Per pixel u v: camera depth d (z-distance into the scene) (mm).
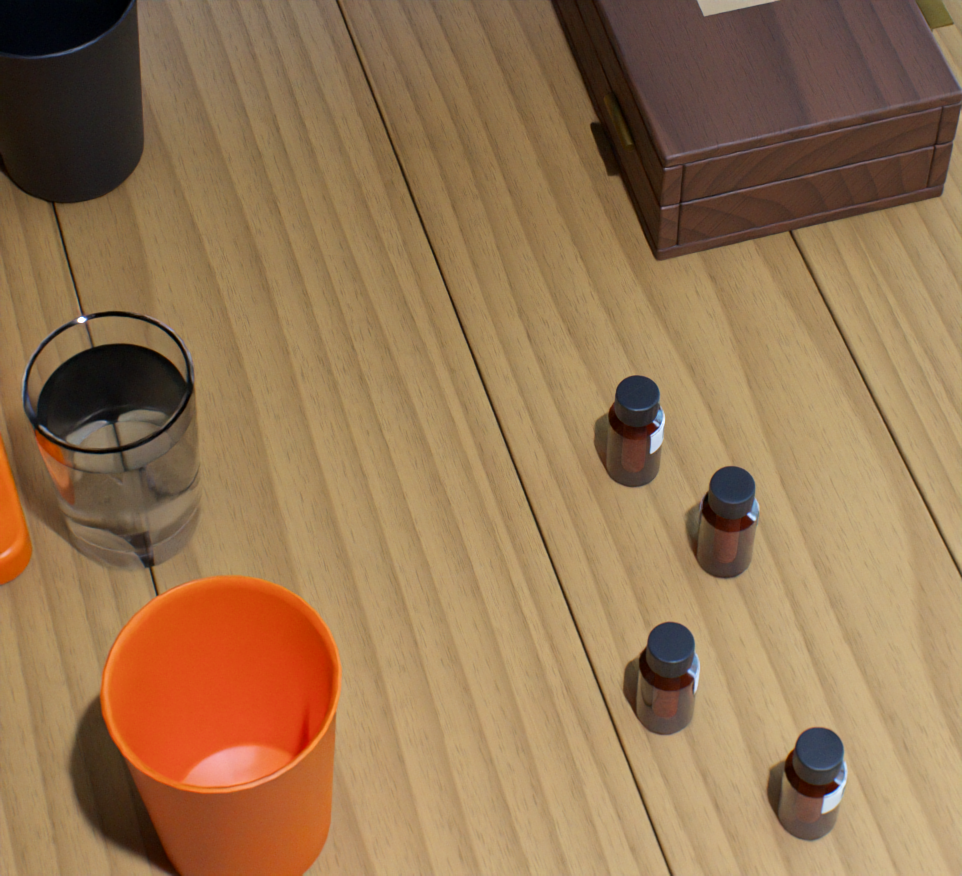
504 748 936
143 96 1137
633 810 920
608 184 1106
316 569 984
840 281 1072
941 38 1160
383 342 1052
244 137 1122
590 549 989
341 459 1016
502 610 972
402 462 1015
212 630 879
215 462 1015
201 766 927
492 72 1147
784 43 1066
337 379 1040
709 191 1051
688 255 1081
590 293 1068
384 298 1066
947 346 1051
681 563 985
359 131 1125
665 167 1032
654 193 1056
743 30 1071
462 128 1126
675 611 972
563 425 1026
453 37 1160
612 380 1040
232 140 1121
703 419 1028
